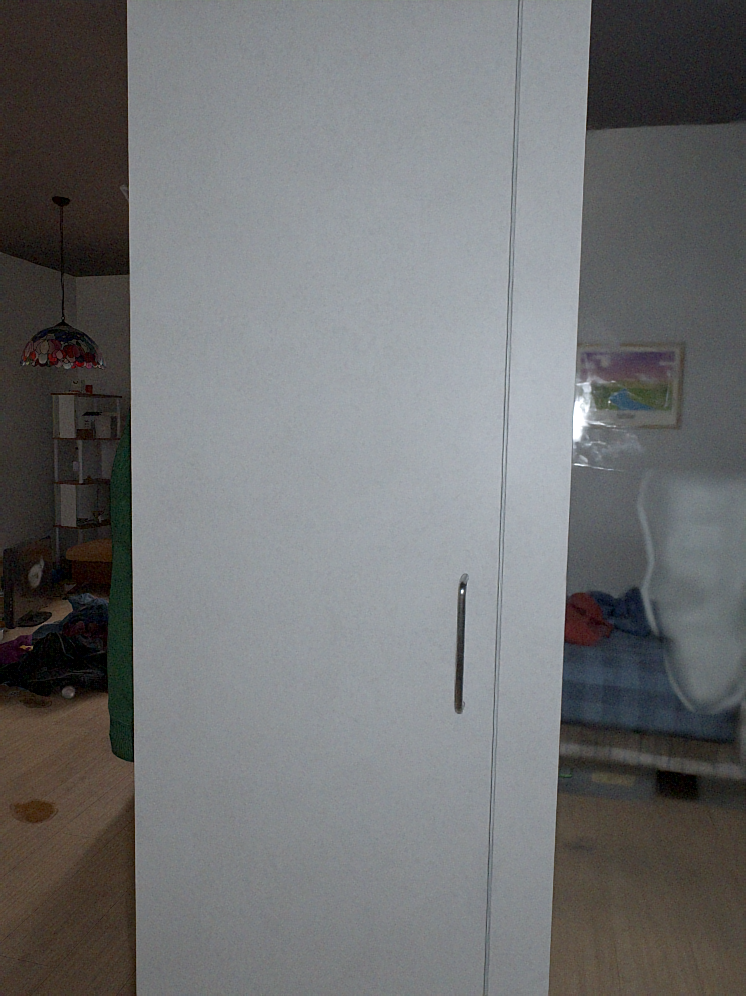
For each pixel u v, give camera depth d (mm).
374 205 893
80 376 7067
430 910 950
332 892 981
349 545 936
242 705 989
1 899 2078
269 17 905
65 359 4675
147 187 961
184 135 943
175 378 974
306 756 974
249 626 978
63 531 6960
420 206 880
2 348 6093
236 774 1000
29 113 3332
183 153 945
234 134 927
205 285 953
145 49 946
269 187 922
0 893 2104
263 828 997
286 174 916
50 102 3214
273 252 928
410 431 905
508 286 865
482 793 921
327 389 926
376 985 977
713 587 834
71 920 1995
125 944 1907
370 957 975
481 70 851
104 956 1863
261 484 957
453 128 864
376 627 936
